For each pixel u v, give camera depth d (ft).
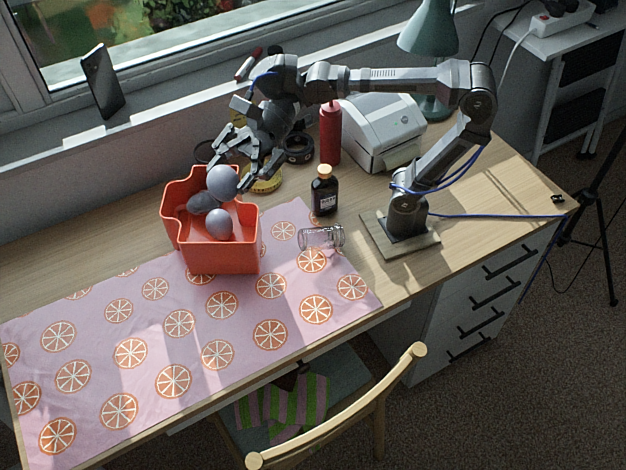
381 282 3.776
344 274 3.822
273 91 3.135
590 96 6.950
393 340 5.473
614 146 4.926
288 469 4.103
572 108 6.894
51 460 3.063
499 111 6.626
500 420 5.541
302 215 4.178
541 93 6.836
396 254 3.891
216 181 3.043
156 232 4.107
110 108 4.020
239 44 4.467
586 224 7.142
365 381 4.239
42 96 3.953
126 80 4.181
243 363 3.411
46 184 4.070
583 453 5.319
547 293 6.485
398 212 3.730
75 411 3.240
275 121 3.127
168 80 4.336
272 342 3.498
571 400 5.656
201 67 4.432
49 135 3.942
